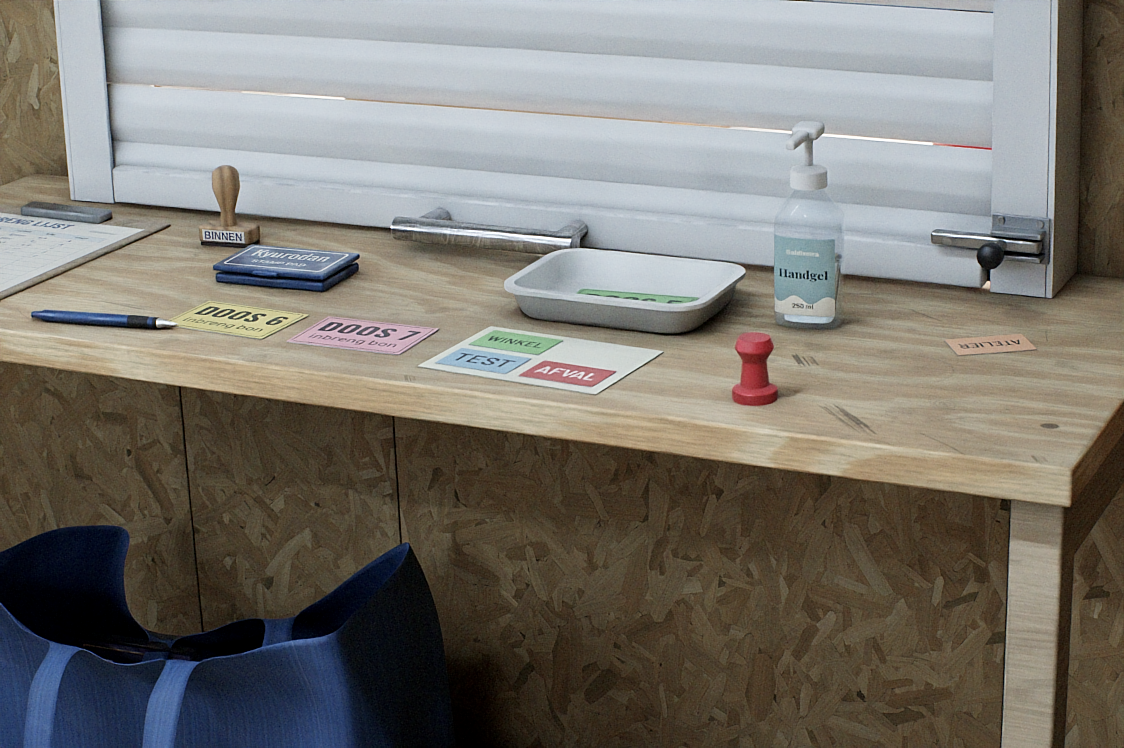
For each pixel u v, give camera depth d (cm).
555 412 184.6
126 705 235.8
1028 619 174.8
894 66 206.6
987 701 228.2
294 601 260.8
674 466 235.3
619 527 240.1
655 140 217.4
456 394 188.0
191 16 236.0
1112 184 207.8
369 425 249.5
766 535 233.2
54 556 244.5
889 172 208.4
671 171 217.5
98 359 202.6
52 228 235.2
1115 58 204.3
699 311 197.9
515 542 246.0
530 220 223.2
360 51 229.1
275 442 255.4
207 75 237.3
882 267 209.4
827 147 210.7
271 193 234.7
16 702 238.4
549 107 222.4
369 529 253.5
